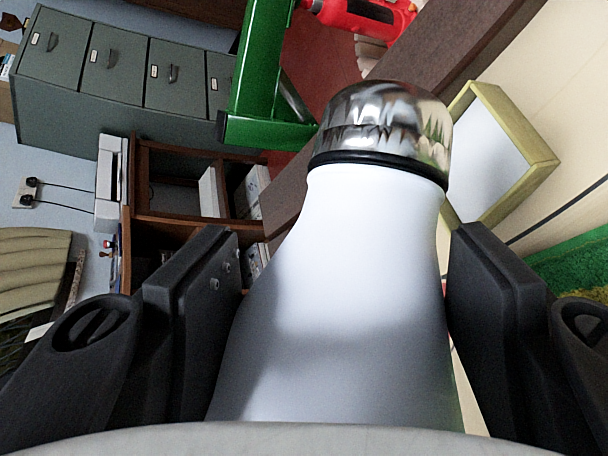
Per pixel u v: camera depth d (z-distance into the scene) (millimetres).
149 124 1639
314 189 98
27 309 1091
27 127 1478
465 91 207
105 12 2205
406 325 62
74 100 1435
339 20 717
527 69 206
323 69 1681
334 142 102
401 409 51
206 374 54
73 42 1586
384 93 107
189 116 1684
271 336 60
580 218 147
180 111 1675
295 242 85
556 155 173
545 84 193
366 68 869
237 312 73
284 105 642
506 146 184
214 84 1905
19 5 1974
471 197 191
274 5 655
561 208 158
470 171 198
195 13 2009
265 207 380
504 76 219
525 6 202
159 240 1316
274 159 1850
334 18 711
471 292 62
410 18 791
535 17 210
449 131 108
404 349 58
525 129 183
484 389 52
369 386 52
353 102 109
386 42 808
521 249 167
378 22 752
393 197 88
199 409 51
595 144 155
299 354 56
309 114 664
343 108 109
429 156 97
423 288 71
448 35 239
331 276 71
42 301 1114
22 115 1419
